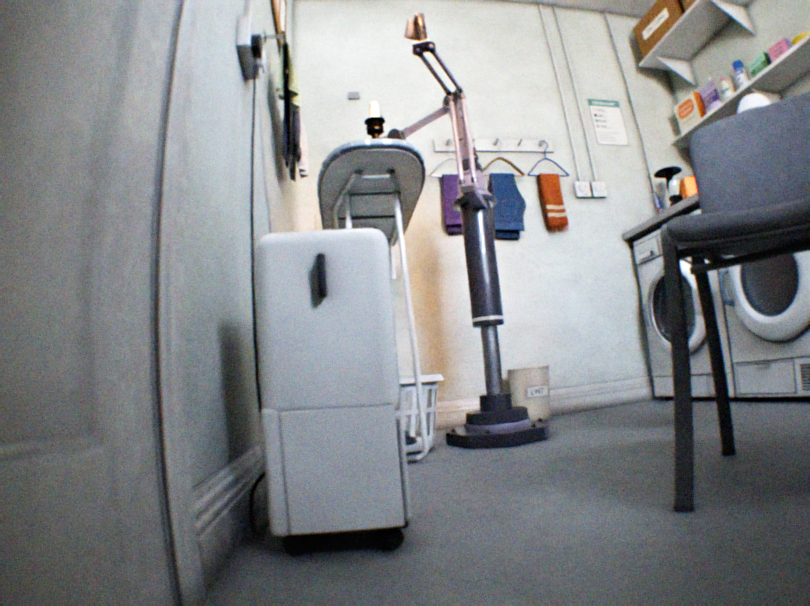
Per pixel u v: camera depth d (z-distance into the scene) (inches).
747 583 15.64
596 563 21.35
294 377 27.58
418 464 54.80
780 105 37.32
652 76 110.17
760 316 62.07
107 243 16.43
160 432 19.81
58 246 13.08
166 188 22.00
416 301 92.74
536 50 106.98
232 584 22.04
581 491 35.19
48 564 10.21
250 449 38.82
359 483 26.89
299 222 92.98
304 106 97.58
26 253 11.35
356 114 98.49
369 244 29.48
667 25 93.08
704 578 17.17
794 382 56.97
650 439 51.93
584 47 109.05
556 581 20.09
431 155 98.60
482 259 70.22
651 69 110.60
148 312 20.11
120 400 16.50
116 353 16.58
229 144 38.01
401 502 26.95
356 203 66.18
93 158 15.72
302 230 92.76
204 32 29.30
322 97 98.40
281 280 28.50
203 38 29.14
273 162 66.60
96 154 16.07
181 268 23.21
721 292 68.42
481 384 91.25
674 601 15.92
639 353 96.03
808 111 35.10
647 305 91.16
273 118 67.33
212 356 30.27
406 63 102.16
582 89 106.39
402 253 60.09
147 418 18.87
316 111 97.65
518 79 104.70
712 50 93.29
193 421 24.99
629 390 93.68
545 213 97.47
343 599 20.33
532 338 93.98
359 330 28.49
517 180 99.79
